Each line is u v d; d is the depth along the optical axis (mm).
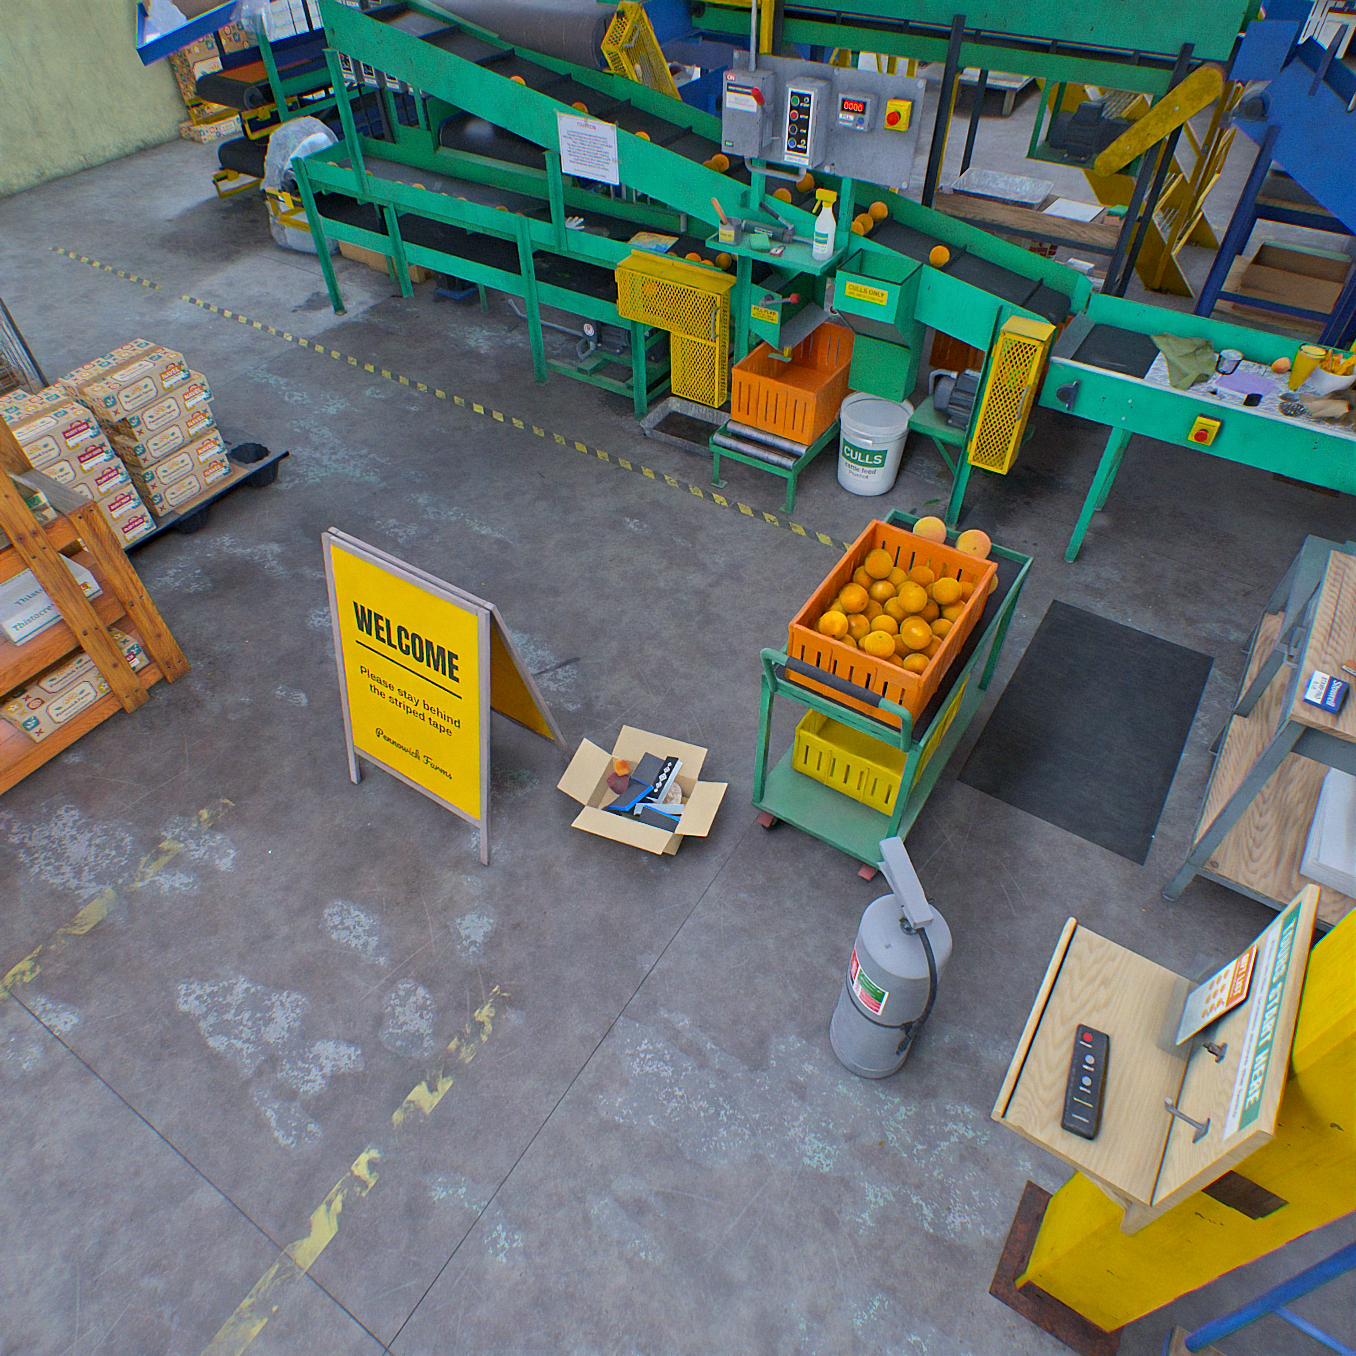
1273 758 2253
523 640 3540
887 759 2930
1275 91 3498
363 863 2872
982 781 3051
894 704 2101
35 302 5586
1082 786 3032
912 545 2564
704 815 2807
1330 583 2442
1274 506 4058
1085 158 3998
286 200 5054
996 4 3758
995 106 7961
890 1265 2123
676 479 4251
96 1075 2439
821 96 3078
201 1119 2360
